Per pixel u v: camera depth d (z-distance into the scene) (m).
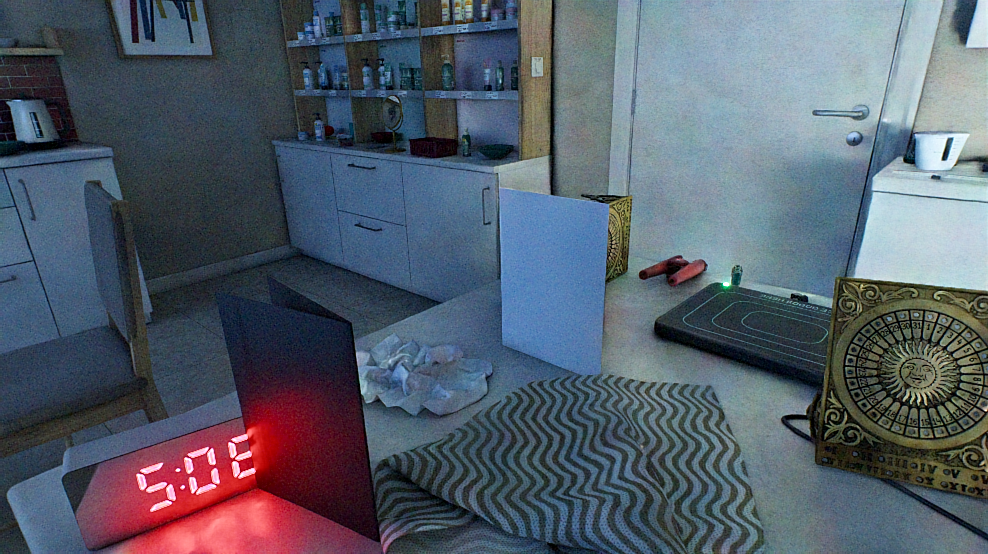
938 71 1.690
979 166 1.593
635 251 2.557
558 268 0.537
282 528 0.377
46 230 2.414
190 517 0.388
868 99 1.820
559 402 0.494
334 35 3.227
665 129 2.299
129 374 1.420
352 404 0.329
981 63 1.622
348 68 3.171
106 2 2.784
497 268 2.577
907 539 0.357
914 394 0.403
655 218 2.443
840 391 0.419
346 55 3.149
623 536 0.326
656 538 0.319
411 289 3.183
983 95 1.639
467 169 2.498
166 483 0.376
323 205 3.419
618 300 0.734
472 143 3.004
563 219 0.516
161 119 3.102
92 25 2.781
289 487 0.394
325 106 3.796
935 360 0.400
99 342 1.574
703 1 2.064
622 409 0.475
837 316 0.425
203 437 0.381
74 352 1.526
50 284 2.467
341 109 3.694
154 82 3.037
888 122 1.795
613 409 0.467
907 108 1.748
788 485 0.405
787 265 2.135
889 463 0.403
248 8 3.316
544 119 2.592
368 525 0.362
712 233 2.294
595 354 0.537
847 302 0.423
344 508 0.370
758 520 0.366
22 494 0.414
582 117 2.544
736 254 2.253
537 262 0.553
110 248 1.333
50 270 2.456
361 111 3.296
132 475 0.362
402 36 2.809
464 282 2.755
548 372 0.564
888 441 0.406
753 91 2.040
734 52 2.044
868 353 0.415
